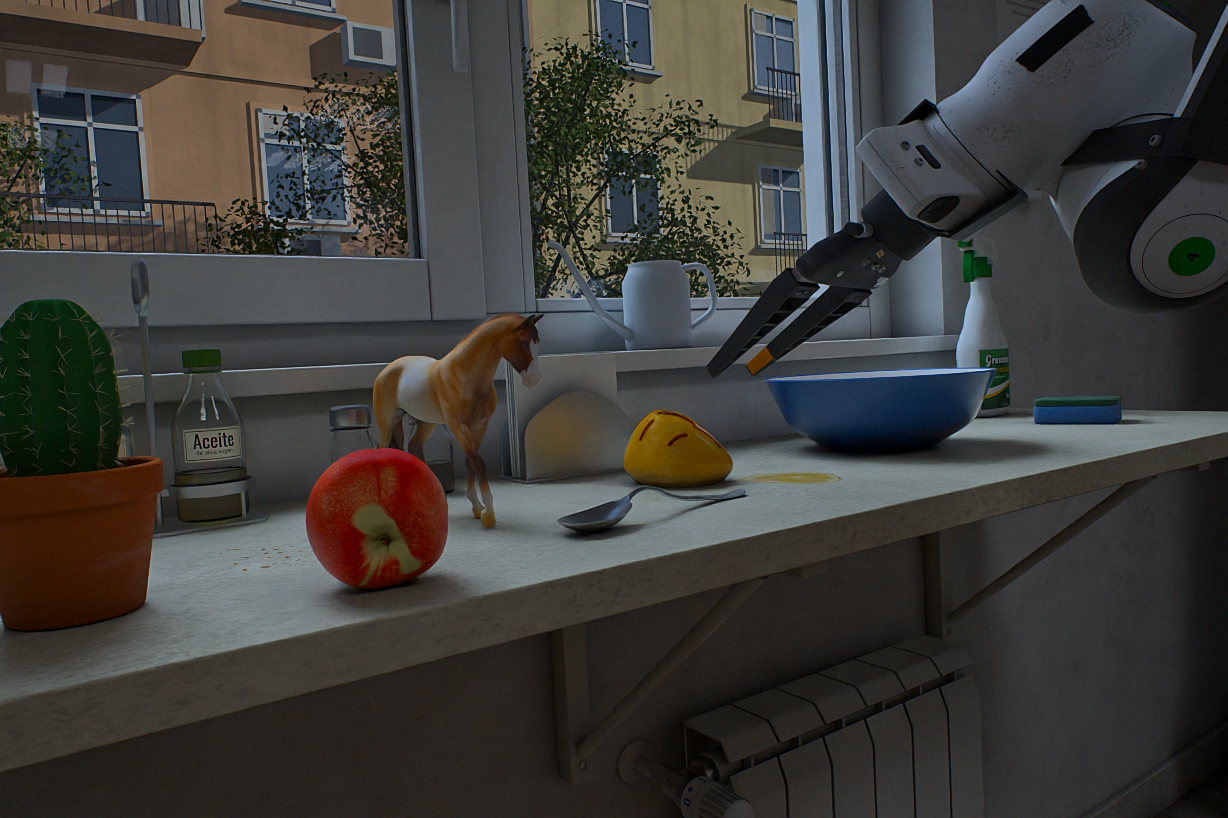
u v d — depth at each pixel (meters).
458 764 0.924
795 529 0.566
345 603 0.437
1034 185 0.593
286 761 0.823
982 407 1.263
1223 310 1.997
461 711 0.925
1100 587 1.693
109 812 0.741
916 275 1.431
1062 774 1.621
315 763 0.839
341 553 0.440
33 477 0.400
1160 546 1.834
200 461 0.686
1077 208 0.549
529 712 0.972
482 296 1.021
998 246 1.481
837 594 1.261
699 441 0.761
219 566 0.541
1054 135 0.553
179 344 0.857
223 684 0.370
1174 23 0.511
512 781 0.961
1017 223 1.513
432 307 0.987
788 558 0.562
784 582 1.199
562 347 1.108
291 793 0.826
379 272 0.951
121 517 0.427
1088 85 0.532
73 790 0.725
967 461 0.824
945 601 1.357
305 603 0.442
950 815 1.213
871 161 0.569
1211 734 1.965
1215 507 1.986
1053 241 1.580
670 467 0.748
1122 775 1.752
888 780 1.135
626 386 1.042
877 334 1.458
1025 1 1.514
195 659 0.364
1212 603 1.983
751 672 1.165
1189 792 1.893
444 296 0.994
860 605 1.290
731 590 0.736
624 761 1.039
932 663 1.218
